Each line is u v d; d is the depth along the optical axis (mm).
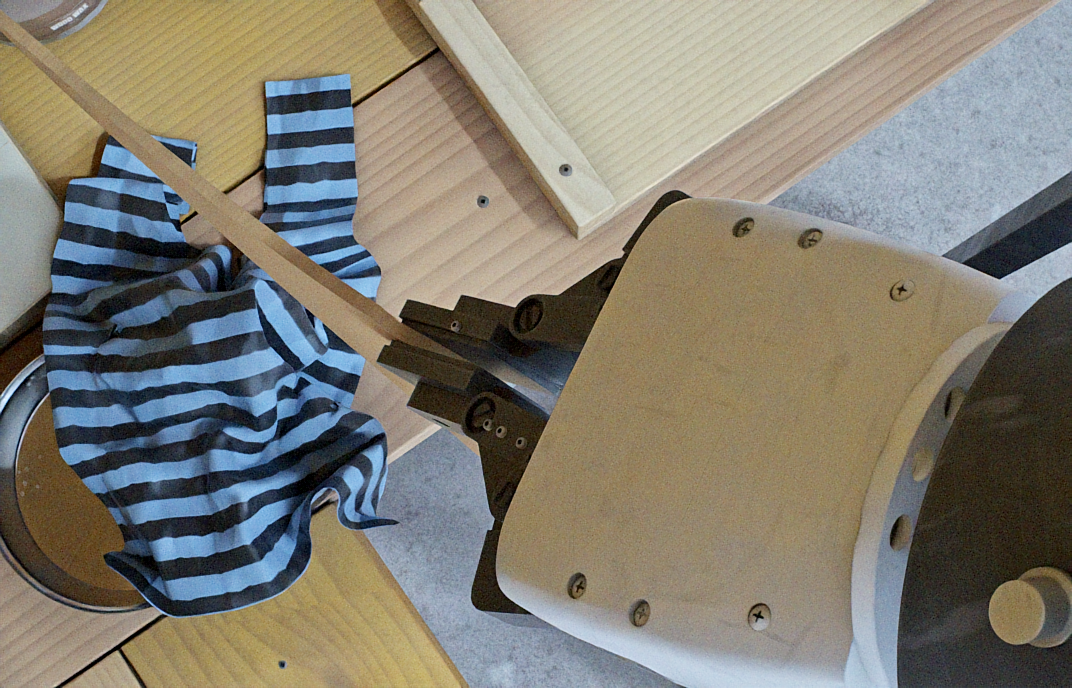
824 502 261
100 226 788
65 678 792
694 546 277
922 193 1744
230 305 726
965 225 1740
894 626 247
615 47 811
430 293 814
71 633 794
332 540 799
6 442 781
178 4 832
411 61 828
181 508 755
